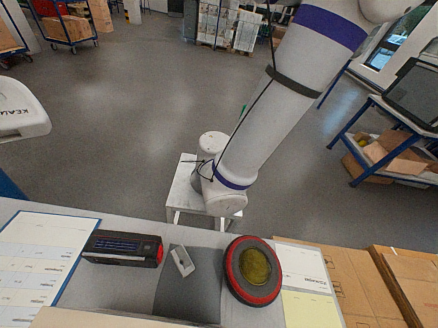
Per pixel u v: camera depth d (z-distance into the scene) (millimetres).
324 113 3411
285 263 482
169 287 401
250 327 377
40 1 4275
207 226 1365
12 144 1604
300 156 2247
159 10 9624
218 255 468
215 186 538
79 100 2292
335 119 3293
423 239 1637
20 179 1377
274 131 380
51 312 195
